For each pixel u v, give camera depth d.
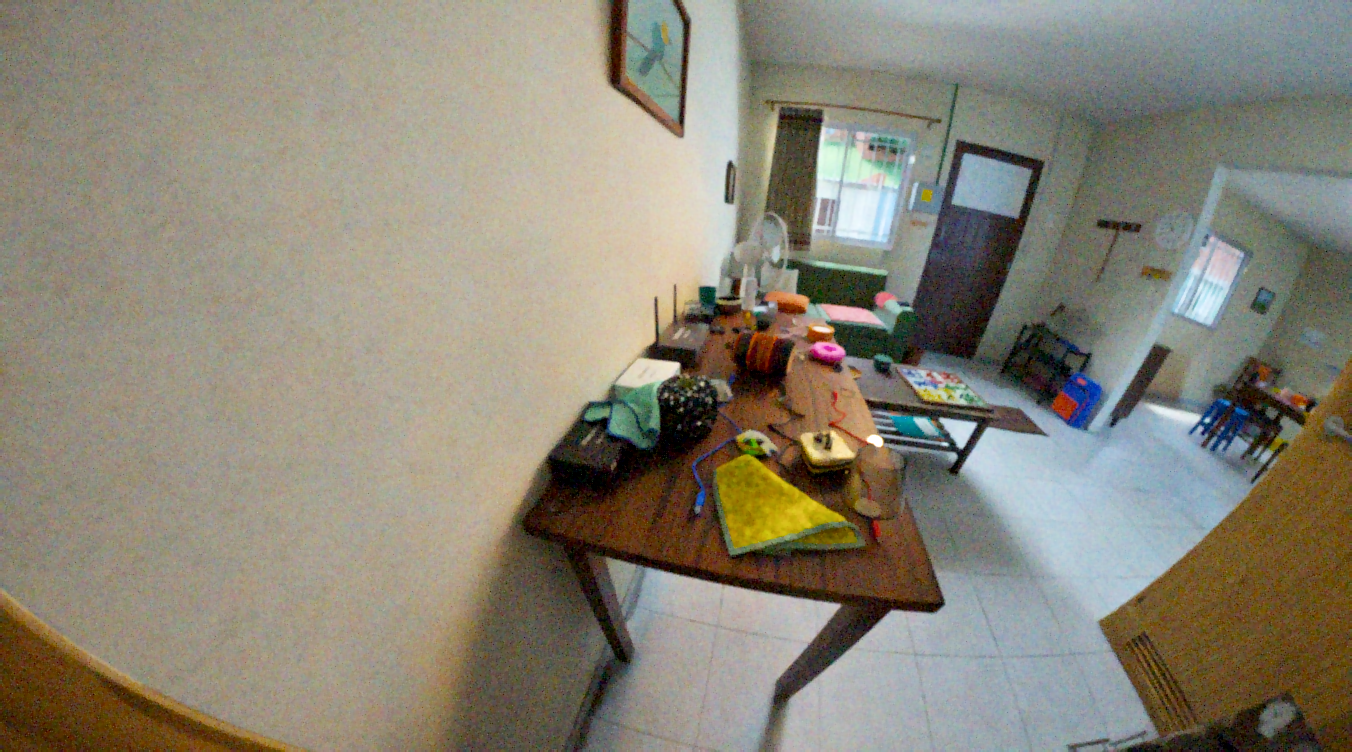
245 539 0.119
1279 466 0.326
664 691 0.745
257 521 0.127
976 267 2.582
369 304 0.193
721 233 1.820
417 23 0.155
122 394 0.062
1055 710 0.586
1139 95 1.067
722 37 1.074
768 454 0.541
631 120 0.530
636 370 0.700
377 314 0.200
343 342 0.179
